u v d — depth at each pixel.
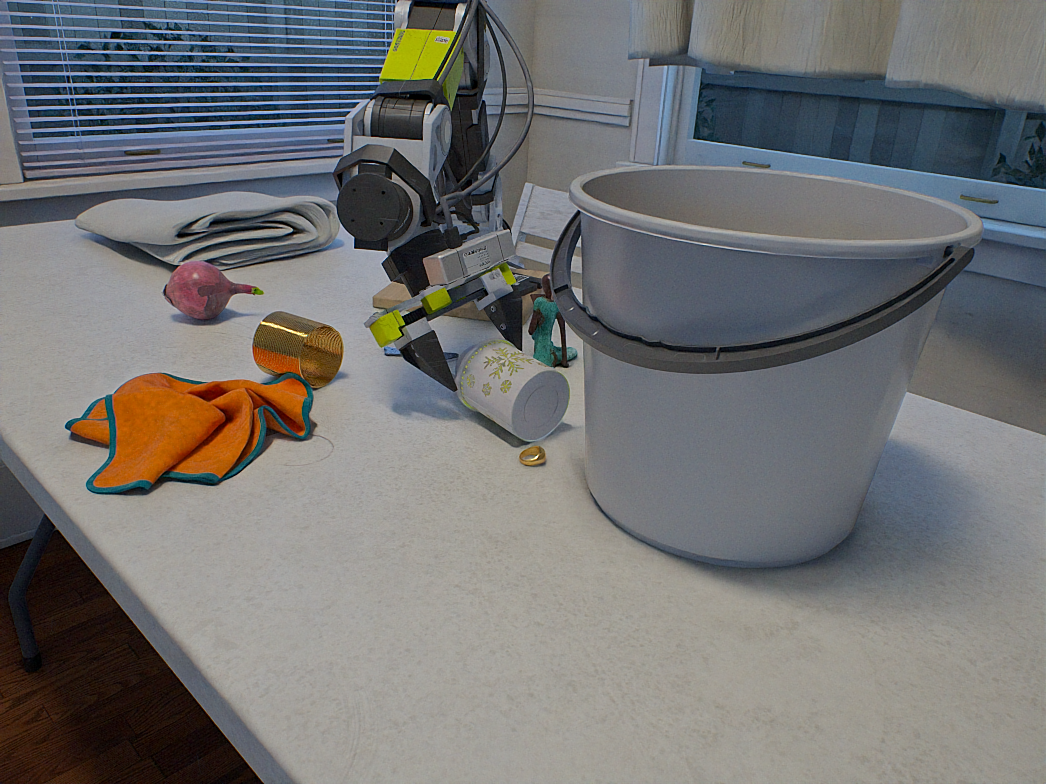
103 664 1.469
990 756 0.434
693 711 0.453
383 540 0.589
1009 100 1.227
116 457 0.672
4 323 0.955
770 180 0.691
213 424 0.703
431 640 0.495
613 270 0.532
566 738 0.431
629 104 2.205
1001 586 0.574
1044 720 0.459
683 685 0.471
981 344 1.745
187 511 0.612
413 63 0.785
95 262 1.204
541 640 0.500
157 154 1.767
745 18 1.499
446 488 0.660
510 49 2.348
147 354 0.889
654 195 0.686
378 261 1.283
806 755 0.429
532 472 0.691
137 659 1.484
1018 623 0.537
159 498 0.626
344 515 0.617
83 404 0.769
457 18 0.812
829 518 0.568
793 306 0.475
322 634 0.496
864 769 0.422
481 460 0.706
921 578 0.578
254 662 0.472
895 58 1.353
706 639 0.508
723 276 0.477
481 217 1.061
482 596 0.536
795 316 0.478
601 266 0.544
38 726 1.335
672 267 0.492
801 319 0.479
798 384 0.500
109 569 0.562
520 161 2.520
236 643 0.485
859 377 0.506
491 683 0.465
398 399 0.813
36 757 1.280
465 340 0.976
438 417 0.780
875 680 0.482
